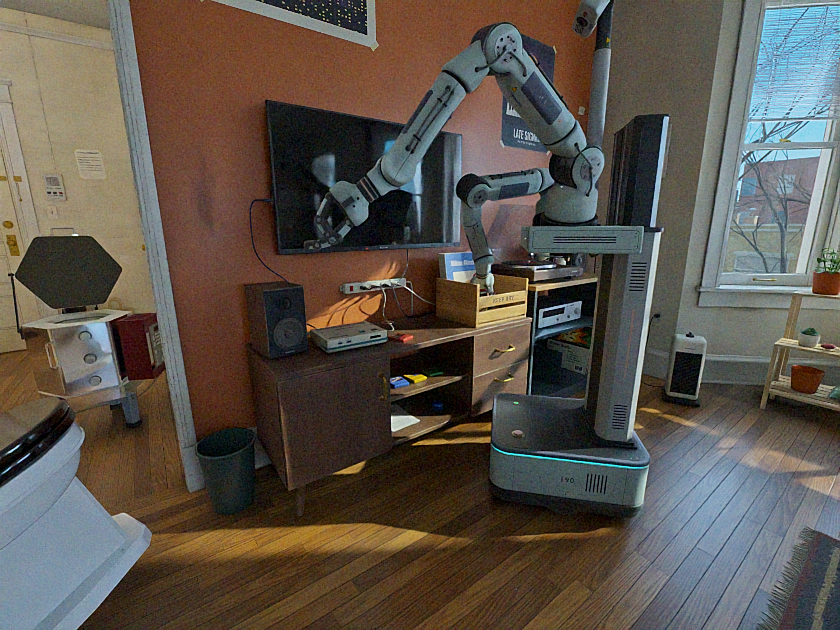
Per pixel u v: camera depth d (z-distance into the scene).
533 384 2.295
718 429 1.929
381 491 1.503
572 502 1.321
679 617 0.997
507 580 1.115
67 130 3.185
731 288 2.324
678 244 2.397
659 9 2.288
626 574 1.127
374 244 1.726
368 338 1.447
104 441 1.865
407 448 1.797
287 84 1.453
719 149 2.205
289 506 1.423
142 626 0.985
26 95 3.003
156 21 1.191
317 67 1.506
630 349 1.258
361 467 1.656
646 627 0.974
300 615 1.016
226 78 1.333
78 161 3.262
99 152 3.332
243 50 1.347
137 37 1.172
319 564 1.174
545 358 2.326
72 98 3.165
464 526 1.322
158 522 1.344
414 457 1.726
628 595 1.062
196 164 1.329
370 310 1.862
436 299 1.940
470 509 1.402
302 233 1.524
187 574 1.139
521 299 1.868
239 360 1.540
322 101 1.542
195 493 1.495
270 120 1.377
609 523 1.326
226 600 1.058
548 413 1.584
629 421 1.314
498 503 1.431
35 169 3.115
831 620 0.969
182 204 1.327
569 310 2.242
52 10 2.902
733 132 2.157
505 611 1.023
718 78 2.125
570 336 2.519
